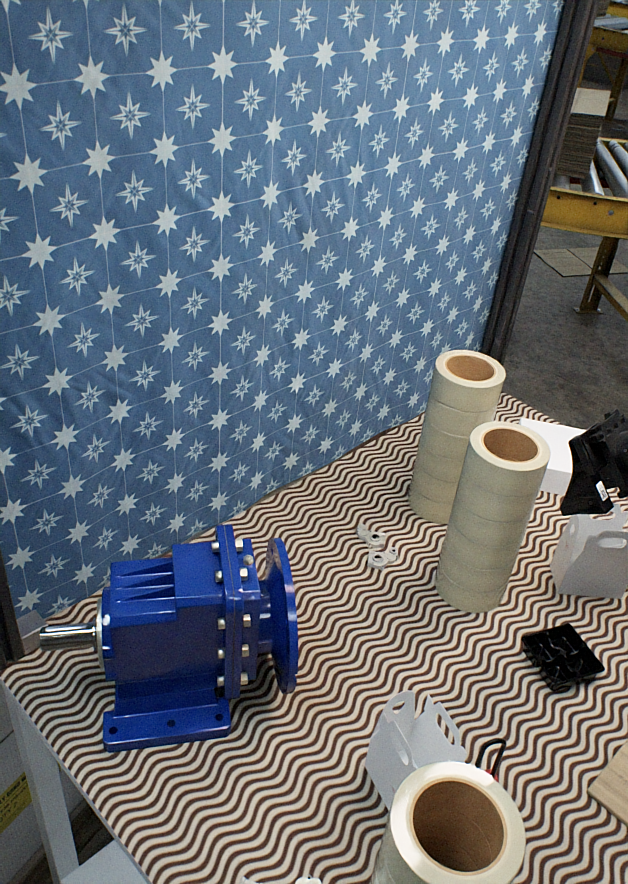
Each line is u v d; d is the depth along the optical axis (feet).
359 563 4.174
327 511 4.481
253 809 3.056
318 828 3.020
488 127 4.314
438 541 4.367
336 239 3.866
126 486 3.674
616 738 3.462
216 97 2.968
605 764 3.355
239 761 3.210
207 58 2.862
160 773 3.137
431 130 3.994
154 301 3.235
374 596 3.997
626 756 3.363
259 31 2.951
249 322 3.694
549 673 3.709
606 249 12.627
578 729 3.481
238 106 3.053
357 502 4.568
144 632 2.997
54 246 2.780
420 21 3.545
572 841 3.072
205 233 3.258
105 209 2.874
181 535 4.138
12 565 3.393
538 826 3.108
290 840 2.973
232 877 2.847
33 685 3.403
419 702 3.516
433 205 4.310
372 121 3.631
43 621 3.535
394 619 3.888
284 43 3.074
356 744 3.321
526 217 4.877
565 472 4.699
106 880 4.664
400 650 3.739
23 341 2.880
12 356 2.883
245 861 2.896
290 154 3.389
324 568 4.121
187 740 3.245
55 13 2.408
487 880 2.003
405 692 3.025
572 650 3.833
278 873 2.873
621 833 3.117
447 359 4.113
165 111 2.840
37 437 3.140
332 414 4.596
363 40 3.354
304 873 2.882
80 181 2.744
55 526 3.444
